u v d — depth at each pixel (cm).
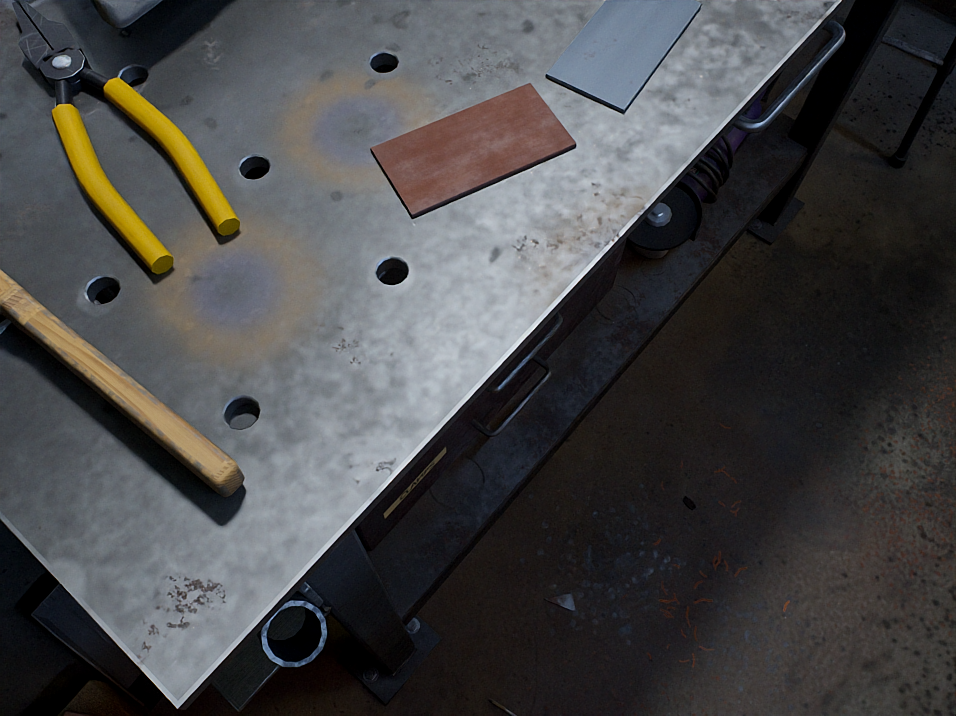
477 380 38.3
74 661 117.6
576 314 110.5
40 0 49.3
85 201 42.8
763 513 127.7
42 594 121.8
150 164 43.9
